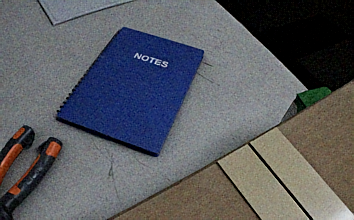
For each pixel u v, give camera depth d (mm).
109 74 456
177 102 437
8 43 496
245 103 464
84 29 531
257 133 433
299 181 178
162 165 390
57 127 408
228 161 182
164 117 420
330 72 1870
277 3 2277
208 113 446
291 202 169
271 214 164
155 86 451
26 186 336
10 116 411
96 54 496
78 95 428
